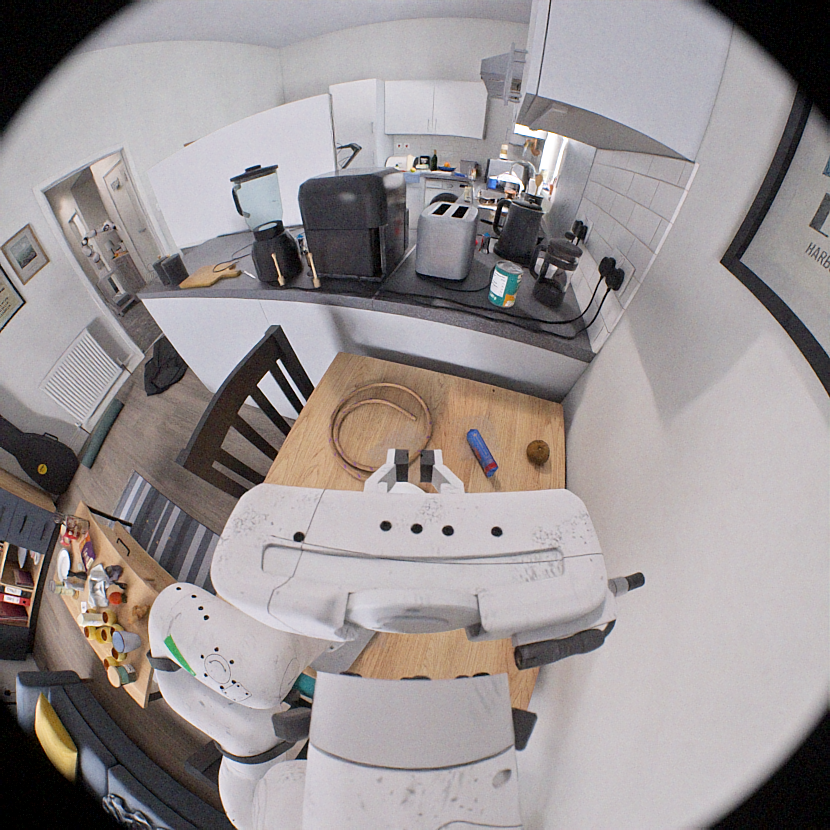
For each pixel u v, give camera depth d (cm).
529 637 8.3
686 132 13.1
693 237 22.7
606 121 20.8
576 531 11.3
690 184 19.4
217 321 88.8
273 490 13.1
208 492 120.3
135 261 208.4
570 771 12.5
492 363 73.4
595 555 10.0
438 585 9.7
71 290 83.1
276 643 16.7
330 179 47.1
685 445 25.4
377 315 70.0
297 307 74.0
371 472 57.2
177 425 142.5
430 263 67.6
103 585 47.6
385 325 72.4
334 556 10.6
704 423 22.4
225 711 11.7
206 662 12.1
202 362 124.2
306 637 23.1
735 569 12.0
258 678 12.9
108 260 211.6
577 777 10.7
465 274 70.6
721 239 16.9
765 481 11.6
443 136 218.6
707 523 18.2
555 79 16.6
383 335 75.9
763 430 12.9
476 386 71.6
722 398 19.6
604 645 25.7
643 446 35.2
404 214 67.7
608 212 50.9
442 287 69.5
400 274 73.9
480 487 56.0
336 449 59.8
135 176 89.4
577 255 53.8
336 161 85.2
